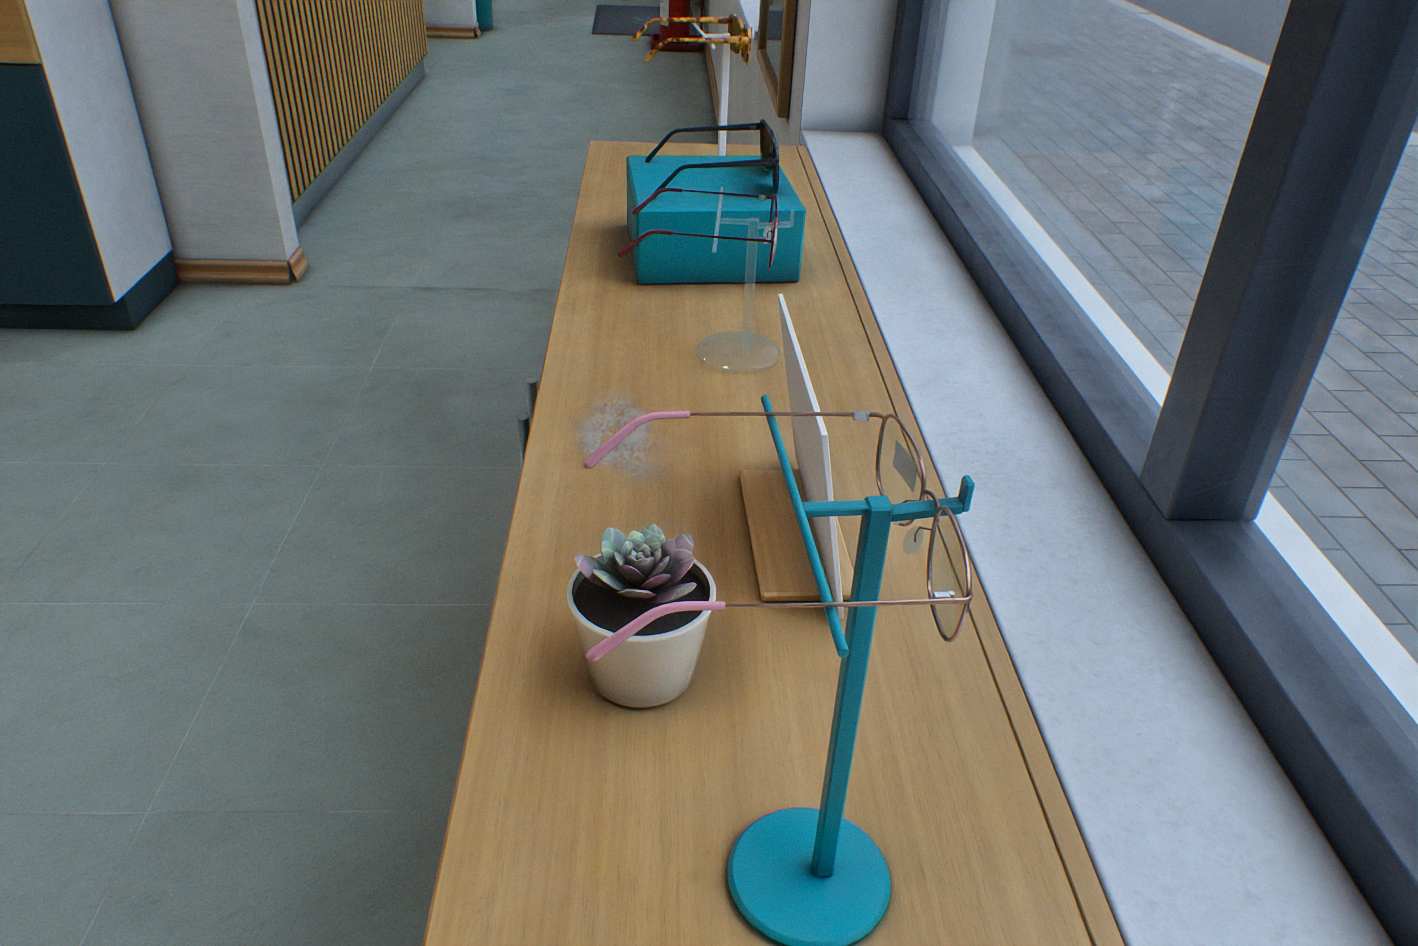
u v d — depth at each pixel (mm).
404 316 2524
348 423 2098
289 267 2651
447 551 1762
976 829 576
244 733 1413
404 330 2460
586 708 640
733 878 536
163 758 1373
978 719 645
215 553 1735
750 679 666
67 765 1357
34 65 2028
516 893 532
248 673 1507
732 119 3405
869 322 1126
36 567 1688
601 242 1294
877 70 1717
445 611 1635
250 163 2499
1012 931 524
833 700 654
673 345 1062
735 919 524
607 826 568
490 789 586
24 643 1542
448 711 1460
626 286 1183
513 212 3161
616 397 968
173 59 2364
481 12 5377
